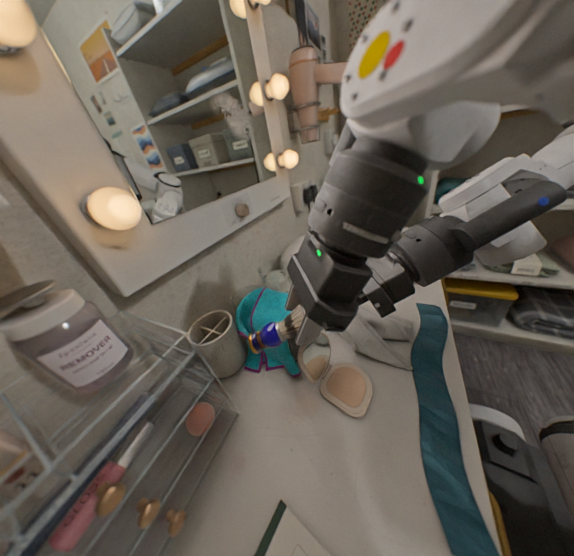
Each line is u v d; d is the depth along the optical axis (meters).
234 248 0.475
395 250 0.296
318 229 0.178
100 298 0.262
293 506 0.211
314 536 0.193
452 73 0.089
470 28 0.081
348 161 0.153
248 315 0.386
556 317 0.918
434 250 0.258
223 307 0.462
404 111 0.119
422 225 0.281
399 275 0.268
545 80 0.080
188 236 0.317
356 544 0.185
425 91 0.100
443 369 0.300
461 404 0.260
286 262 0.561
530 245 0.243
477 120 0.145
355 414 0.265
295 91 0.564
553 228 0.972
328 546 0.187
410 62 0.102
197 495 0.231
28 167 0.175
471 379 0.921
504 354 0.987
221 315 0.366
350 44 0.944
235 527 0.206
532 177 0.267
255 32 0.405
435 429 0.242
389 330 0.355
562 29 0.069
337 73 0.511
